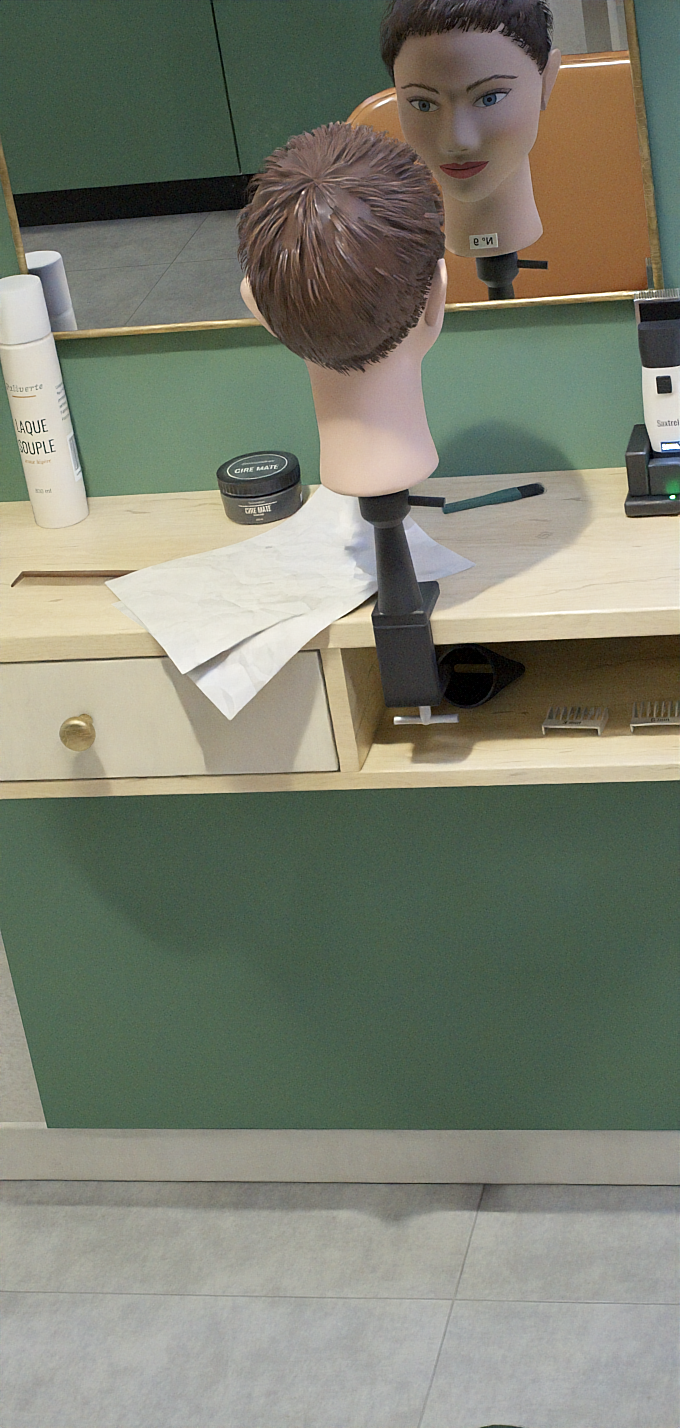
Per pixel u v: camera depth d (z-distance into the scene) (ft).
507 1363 9.288
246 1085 10.128
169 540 8.754
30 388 8.755
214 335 8.817
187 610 8.255
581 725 8.267
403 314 7.379
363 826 9.526
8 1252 10.218
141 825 9.712
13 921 10.012
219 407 8.927
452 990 9.754
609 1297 9.501
